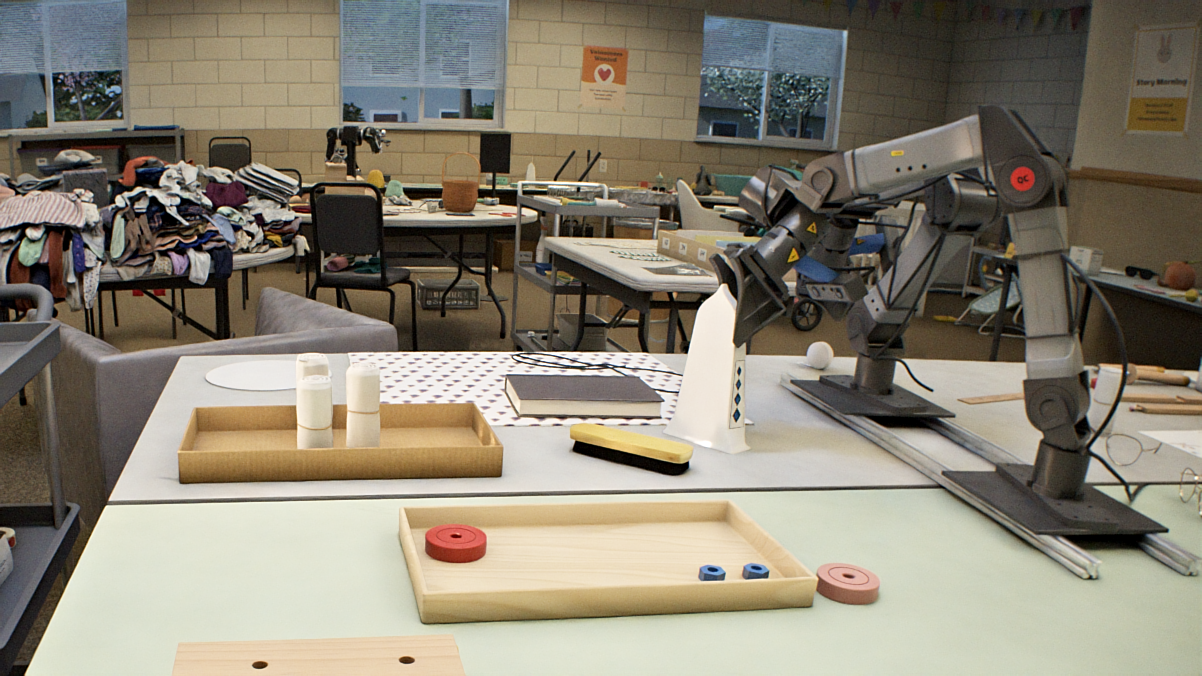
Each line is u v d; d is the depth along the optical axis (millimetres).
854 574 871
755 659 757
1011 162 951
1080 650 761
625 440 1200
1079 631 793
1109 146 4324
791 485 1145
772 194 1207
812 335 6026
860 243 1517
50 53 7827
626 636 792
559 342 4790
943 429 1369
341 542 967
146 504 1071
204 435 1284
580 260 3455
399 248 8771
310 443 1132
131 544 955
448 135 8414
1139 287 3558
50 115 8103
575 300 6985
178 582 877
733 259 1174
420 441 1269
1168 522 1050
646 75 8343
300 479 1131
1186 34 3715
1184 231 3908
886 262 1475
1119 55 4160
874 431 1319
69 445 2104
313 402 1113
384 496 1096
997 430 1407
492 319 6172
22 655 2162
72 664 737
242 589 866
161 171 3609
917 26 8318
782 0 8155
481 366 1684
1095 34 5342
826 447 1295
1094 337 4575
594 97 8384
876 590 848
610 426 1364
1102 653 755
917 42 8379
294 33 7951
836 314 1622
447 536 932
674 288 2892
